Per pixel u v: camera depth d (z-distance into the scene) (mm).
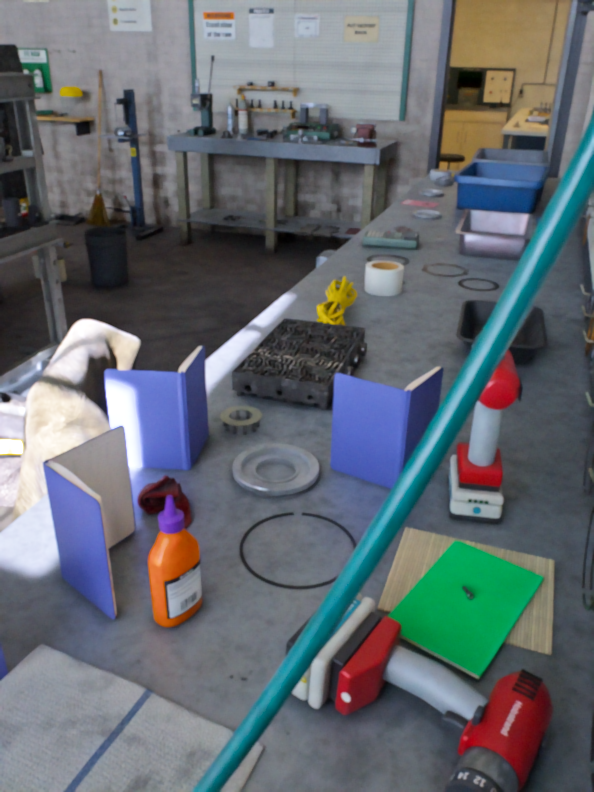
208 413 1342
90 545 825
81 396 1296
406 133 5611
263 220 5937
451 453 1223
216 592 901
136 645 819
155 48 6011
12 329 4199
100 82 6275
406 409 1048
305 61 5615
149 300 4721
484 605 876
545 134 6445
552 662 806
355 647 734
